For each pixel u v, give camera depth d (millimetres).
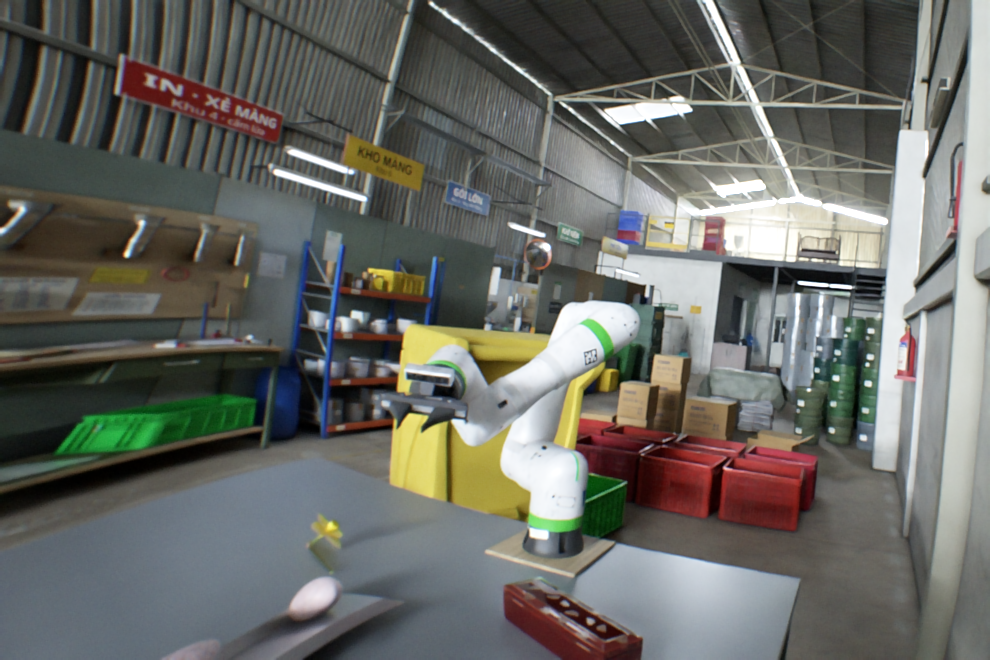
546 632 983
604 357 1523
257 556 1138
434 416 1048
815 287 24017
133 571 1154
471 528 1516
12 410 3822
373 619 953
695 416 6217
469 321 7833
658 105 15654
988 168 2375
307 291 5248
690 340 16640
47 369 3400
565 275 10196
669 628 1139
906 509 4473
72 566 1216
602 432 5452
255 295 4649
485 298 8129
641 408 6353
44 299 3777
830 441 8195
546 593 1066
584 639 923
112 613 1053
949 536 2228
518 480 1501
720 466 4682
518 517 2903
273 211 4771
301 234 5125
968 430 2266
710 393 8388
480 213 12136
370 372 5664
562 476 1425
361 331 5574
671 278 16999
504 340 2862
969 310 2322
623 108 15624
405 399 1076
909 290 6897
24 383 3555
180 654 829
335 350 5650
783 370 12489
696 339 16606
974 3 2471
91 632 1023
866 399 7913
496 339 2832
